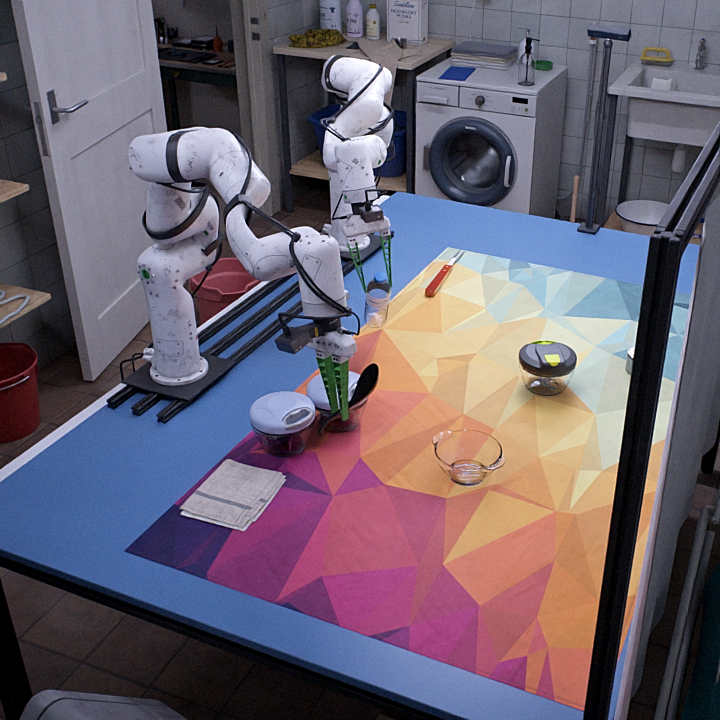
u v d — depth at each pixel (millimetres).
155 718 1448
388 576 1615
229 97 5639
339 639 1490
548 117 4582
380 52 4597
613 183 5036
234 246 1615
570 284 2640
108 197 3580
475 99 4395
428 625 1520
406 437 1973
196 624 1520
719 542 2904
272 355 2252
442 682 1423
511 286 2618
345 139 2089
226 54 5206
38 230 3508
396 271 2682
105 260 3604
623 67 4745
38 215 3493
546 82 4443
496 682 1426
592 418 2057
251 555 1649
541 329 2405
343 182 2065
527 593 1589
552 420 2045
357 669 1439
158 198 1864
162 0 5502
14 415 3196
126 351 3802
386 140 2628
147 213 1902
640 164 4938
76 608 2588
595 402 2113
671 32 4589
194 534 1692
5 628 1836
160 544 1667
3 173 3298
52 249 3596
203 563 1628
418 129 4593
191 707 2317
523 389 2152
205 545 1668
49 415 3391
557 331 2398
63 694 1349
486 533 1718
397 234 2915
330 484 1829
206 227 1992
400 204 3137
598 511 1782
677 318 2480
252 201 1662
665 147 4852
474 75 4519
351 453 1919
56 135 3166
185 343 2054
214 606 1543
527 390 2149
